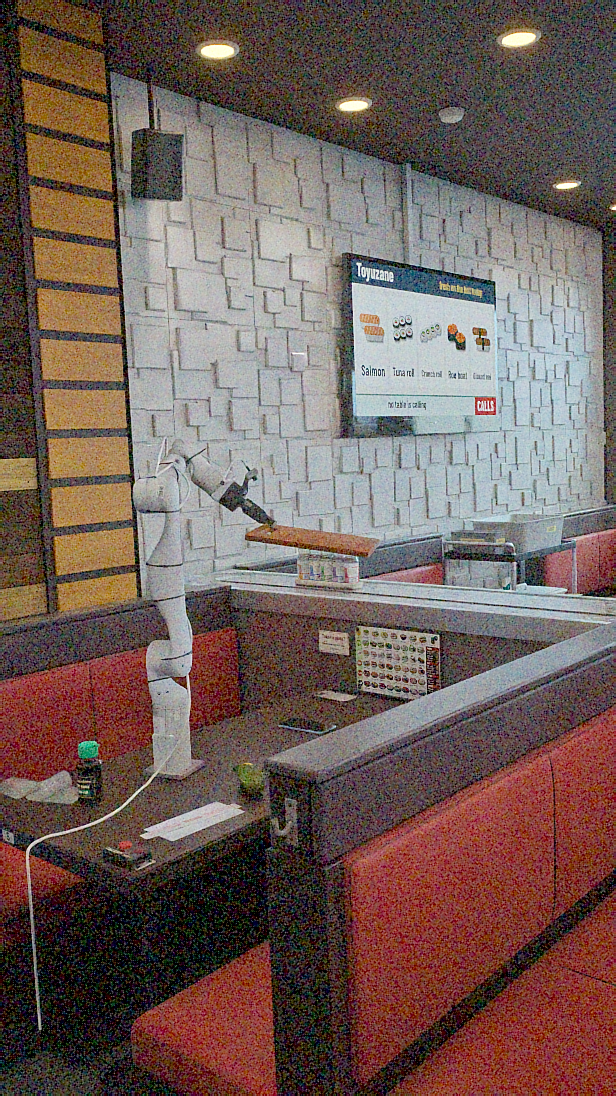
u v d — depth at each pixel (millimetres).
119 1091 2366
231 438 4181
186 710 2476
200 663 3395
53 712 2941
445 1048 1773
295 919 1542
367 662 3166
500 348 5865
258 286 4265
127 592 3333
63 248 3087
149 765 2557
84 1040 2595
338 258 4649
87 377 3175
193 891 2959
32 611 3073
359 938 1531
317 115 4213
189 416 3971
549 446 6381
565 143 4767
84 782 2265
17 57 2948
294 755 1559
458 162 5018
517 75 3842
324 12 3211
